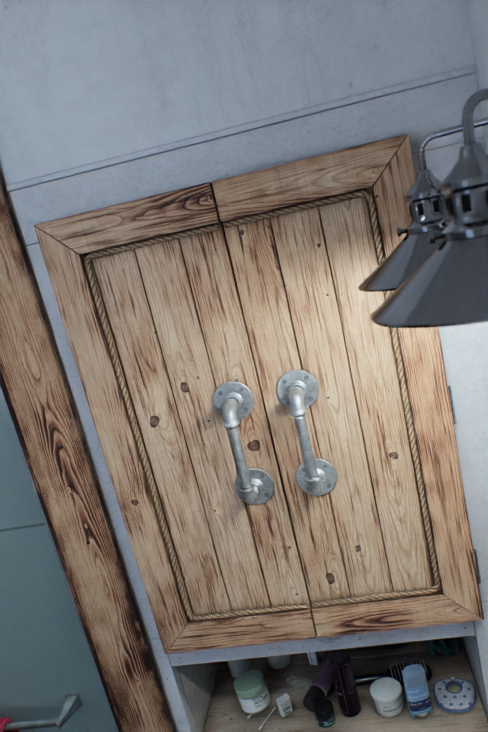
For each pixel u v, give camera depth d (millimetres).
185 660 1346
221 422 1154
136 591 1311
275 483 1175
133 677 1349
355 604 1210
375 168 988
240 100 1028
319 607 1226
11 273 1132
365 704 1434
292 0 979
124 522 1219
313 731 1390
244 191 1022
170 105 1043
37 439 1218
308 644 1298
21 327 1158
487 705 1288
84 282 1096
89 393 1153
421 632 1258
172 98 1039
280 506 1186
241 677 1516
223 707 1522
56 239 1084
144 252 1084
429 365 1064
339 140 1024
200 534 1224
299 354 1110
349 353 1090
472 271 466
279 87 1015
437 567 1174
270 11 987
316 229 1039
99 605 1308
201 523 1217
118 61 1034
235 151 1048
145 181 1079
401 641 1270
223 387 1129
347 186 1001
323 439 1139
